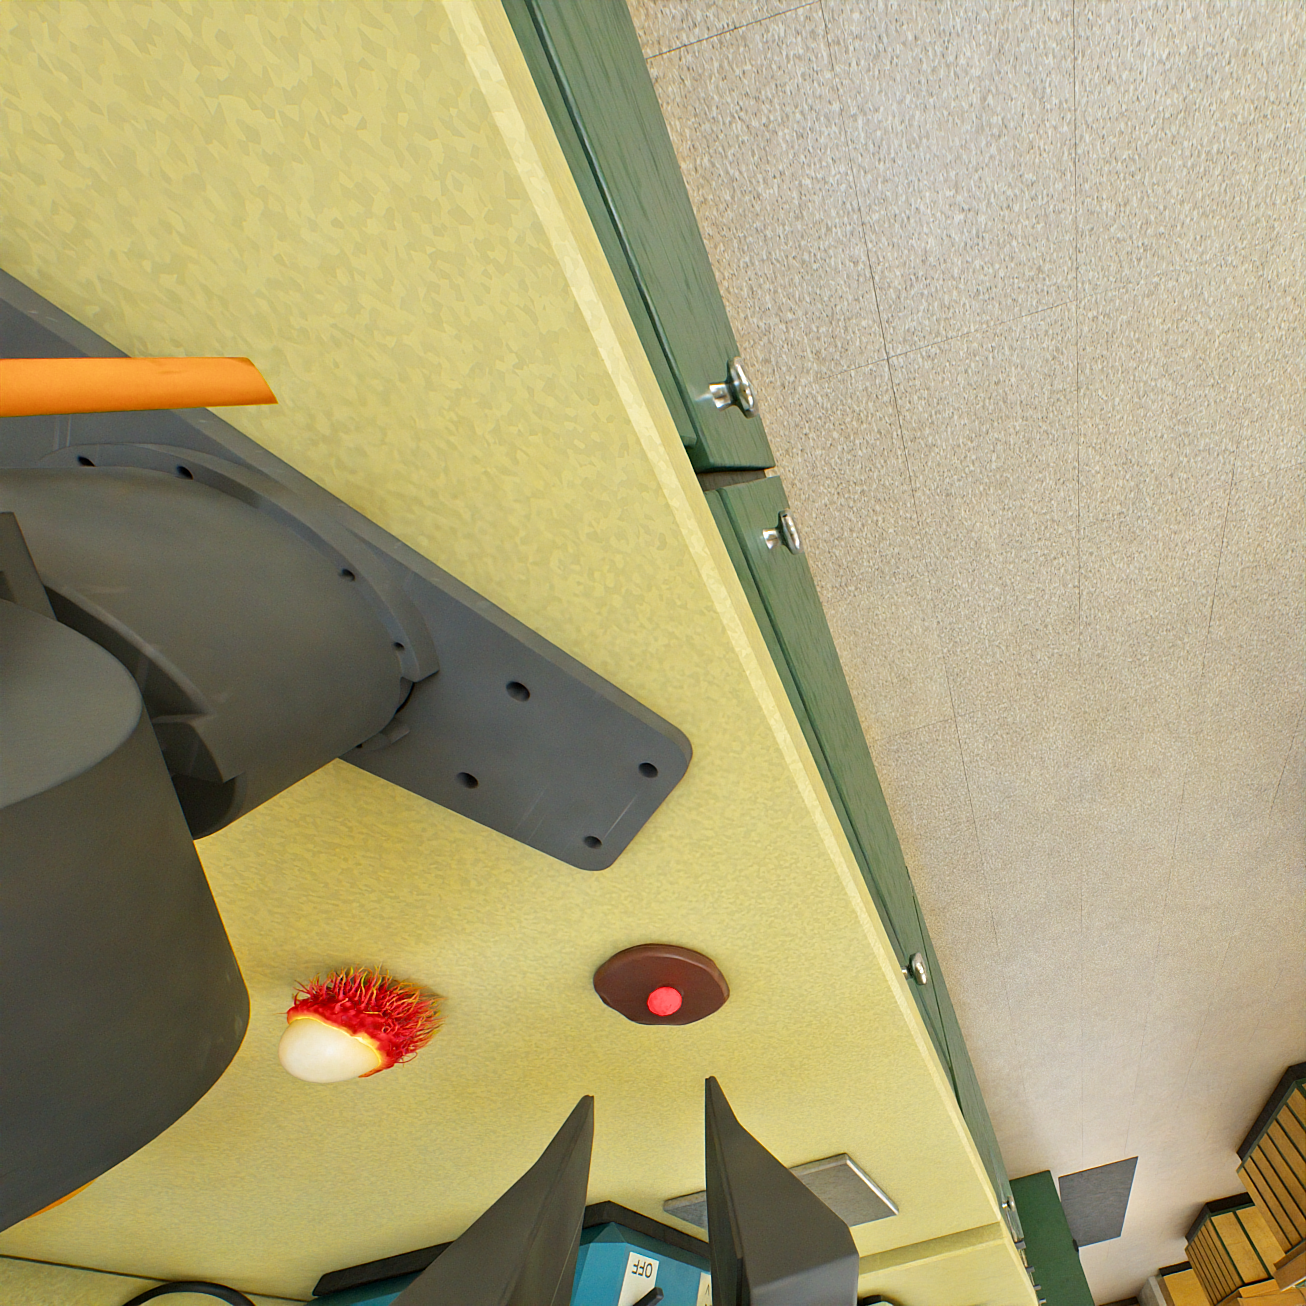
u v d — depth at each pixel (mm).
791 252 668
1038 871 1507
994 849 1422
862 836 488
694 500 141
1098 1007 2082
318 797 164
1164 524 956
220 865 173
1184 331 783
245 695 91
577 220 109
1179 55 615
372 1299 378
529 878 197
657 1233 445
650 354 223
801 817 199
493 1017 245
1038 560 961
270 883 180
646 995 239
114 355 98
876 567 925
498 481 122
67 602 74
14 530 63
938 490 865
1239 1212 4626
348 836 174
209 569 91
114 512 84
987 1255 667
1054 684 1130
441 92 88
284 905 187
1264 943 1972
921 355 753
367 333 104
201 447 103
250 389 85
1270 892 1763
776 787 189
